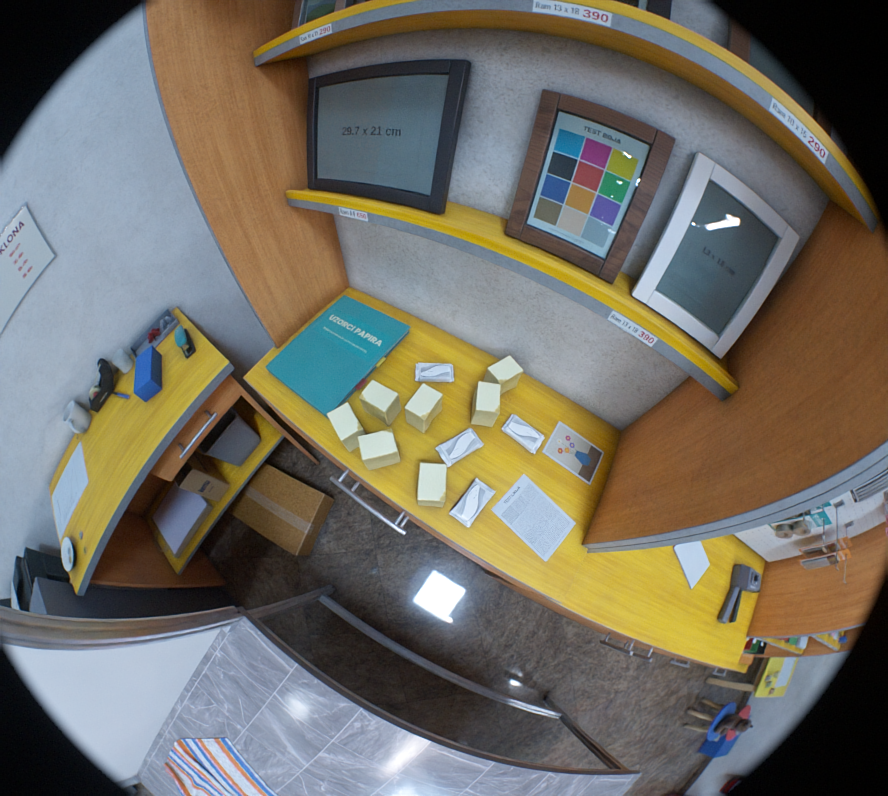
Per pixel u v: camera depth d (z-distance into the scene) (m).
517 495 0.520
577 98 0.179
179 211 0.572
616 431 0.584
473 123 0.285
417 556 1.208
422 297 0.667
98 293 0.452
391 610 1.081
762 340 0.192
